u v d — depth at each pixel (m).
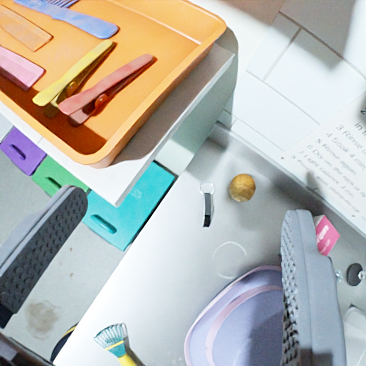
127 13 0.248
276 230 0.445
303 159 0.357
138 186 0.748
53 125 0.196
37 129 0.152
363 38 0.154
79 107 0.180
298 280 0.067
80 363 0.317
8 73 0.197
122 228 0.706
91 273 1.155
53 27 0.226
